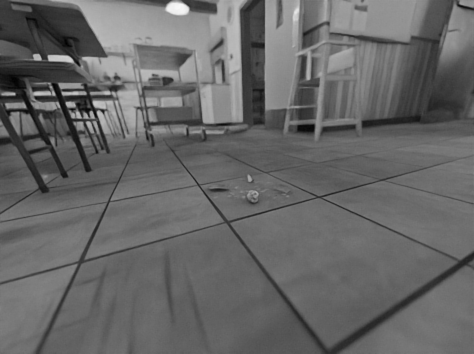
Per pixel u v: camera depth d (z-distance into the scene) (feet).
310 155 3.727
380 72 8.021
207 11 13.692
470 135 4.996
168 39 14.835
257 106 15.065
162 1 12.467
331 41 4.770
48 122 12.619
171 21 14.599
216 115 14.308
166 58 6.195
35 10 2.644
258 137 6.939
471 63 8.356
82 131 14.265
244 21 11.351
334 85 7.252
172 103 14.838
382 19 7.240
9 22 2.912
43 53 2.762
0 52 2.039
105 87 8.907
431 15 8.301
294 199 1.905
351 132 6.937
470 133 5.285
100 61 13.591
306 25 7.087
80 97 4.753
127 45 13.954
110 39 13.495
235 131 8.973
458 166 2.614
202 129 6.618
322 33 6.547
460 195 1.804
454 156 3.111
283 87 7.783
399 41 7.875
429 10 8.171
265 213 1.670
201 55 16.044
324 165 2.996
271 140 6.030
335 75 5.029
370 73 7.813
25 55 2.266
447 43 7.435
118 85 8.580
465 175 2.285
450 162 2.807
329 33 6.567
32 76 2.325
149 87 5.609
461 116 9.239
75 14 2.793
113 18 13.258
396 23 7.570
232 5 11.693
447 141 4.364
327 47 4.795
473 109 10.239
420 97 9.593
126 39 13.840
